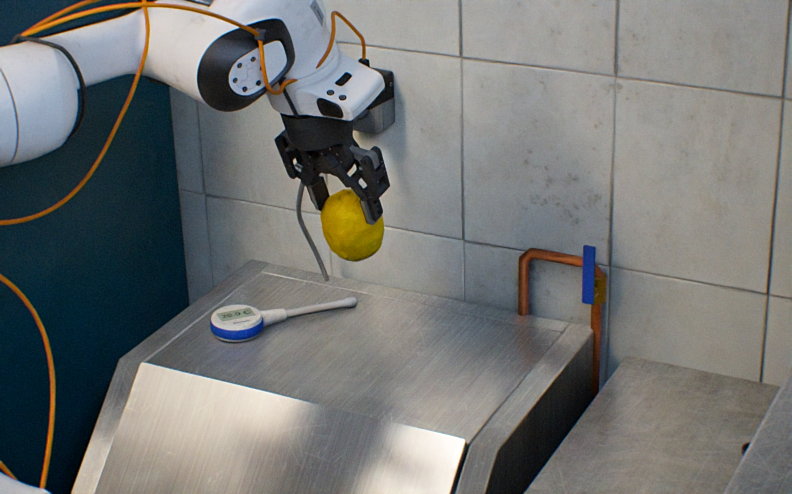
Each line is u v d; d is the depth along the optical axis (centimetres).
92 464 193.2
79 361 208.9
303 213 217.2
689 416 187.2
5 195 189.4
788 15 174.7
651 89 185.7
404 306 208.0
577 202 196.4
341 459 180.8
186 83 158.2
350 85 164.5
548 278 202.8
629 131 189.2
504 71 193.9
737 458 178.4
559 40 188.8
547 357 194.1
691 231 190.7
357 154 171.8
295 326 203.9
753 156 183.1
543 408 187.3
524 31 190.4
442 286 211.1
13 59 143.1
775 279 187.9
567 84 190.6
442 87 198.9
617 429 185.2
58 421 206.9
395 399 186.1
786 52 176.6
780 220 184.6
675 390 192.9
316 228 217.1
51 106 143.7
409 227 209.8
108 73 161.2
